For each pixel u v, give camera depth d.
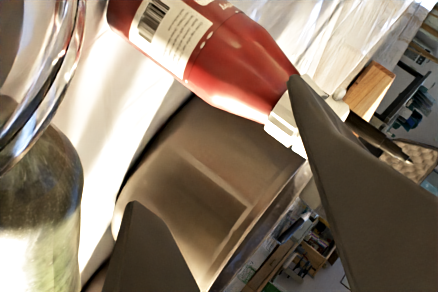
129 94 0.324
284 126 0.228
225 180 0.379
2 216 0.186
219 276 0.496
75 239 0.235
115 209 0.411
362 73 1.130
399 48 1.504
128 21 0.239
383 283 0.089
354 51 0.910
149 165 0.389
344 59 0.879
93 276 0.487
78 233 0.237
